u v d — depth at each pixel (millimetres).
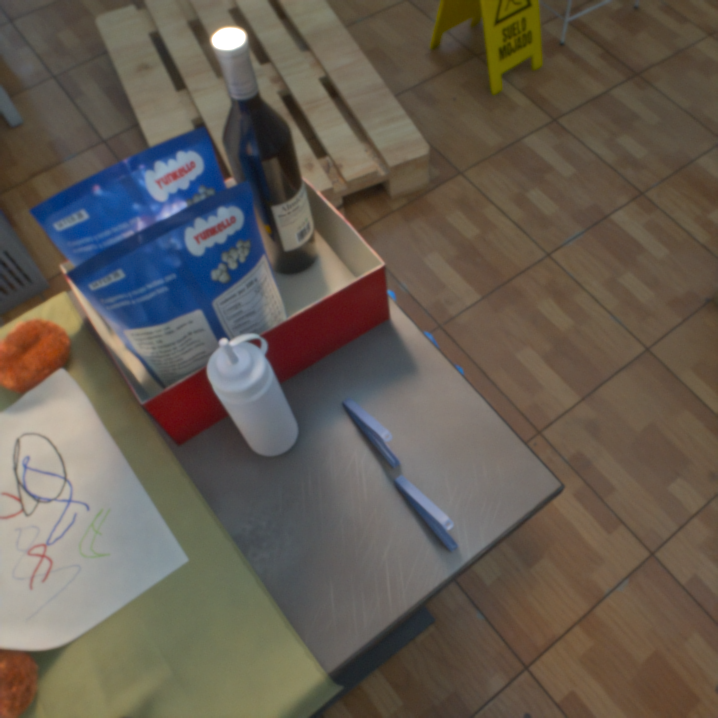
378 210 2112
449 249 2061
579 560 1676
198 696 628
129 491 708
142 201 588
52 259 1975
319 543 697
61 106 2249
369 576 686
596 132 2312
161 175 589
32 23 2434
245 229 590
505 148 2258
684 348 1955
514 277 2031
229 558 684
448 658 1562
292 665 644
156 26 2260
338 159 2006
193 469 724
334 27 2269
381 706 1510
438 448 749
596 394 1875
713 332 1984
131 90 2096
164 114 2055
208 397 700
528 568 1661
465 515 718
